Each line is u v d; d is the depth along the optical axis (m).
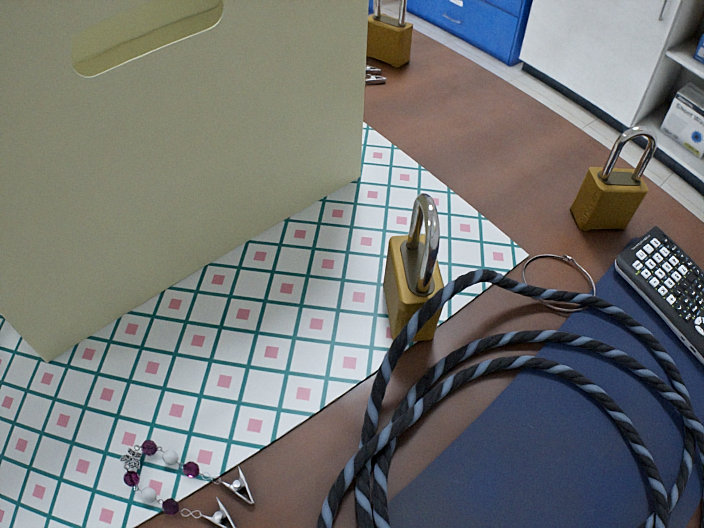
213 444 0.301
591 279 0.382
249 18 0.270
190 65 0.266
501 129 0.516
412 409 0.306
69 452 0.289
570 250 0.409
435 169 0.470
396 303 0.323
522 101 0.554
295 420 0.313
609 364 0.334
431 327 0.335
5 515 0.255
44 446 0.290
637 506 0.265
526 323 0.363
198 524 0.269
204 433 0.305
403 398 0.326
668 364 0.323
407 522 0.270
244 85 0.302
